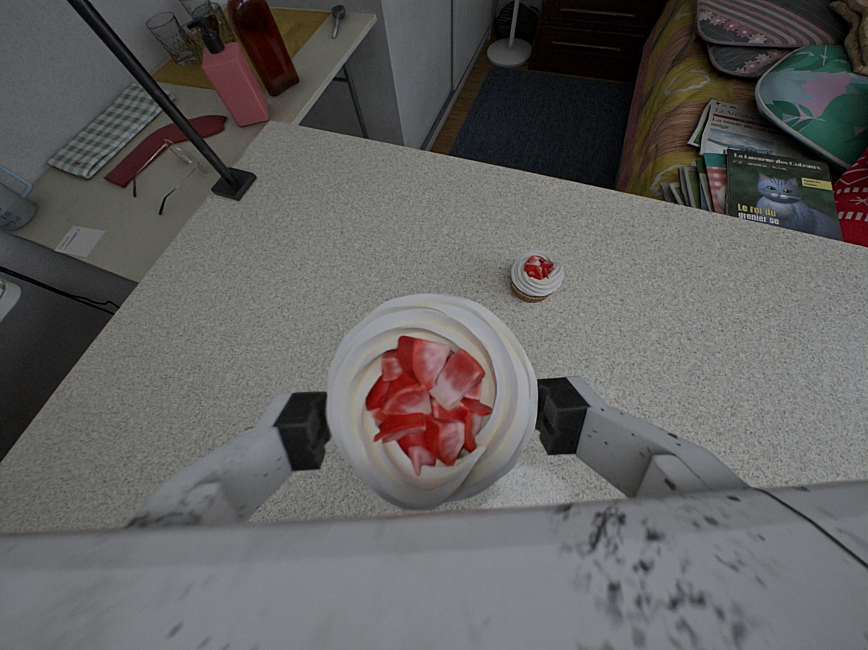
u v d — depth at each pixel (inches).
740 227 15.66
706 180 27.25
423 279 16.34
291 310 16.43
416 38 45.56
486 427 3.16
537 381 3.50
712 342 13.64
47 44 26.28
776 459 11.72
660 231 16.03
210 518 2.16
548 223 16.91
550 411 3.18
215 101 29.76
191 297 17.41
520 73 72.18
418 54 47.72
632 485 2.78
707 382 13.03
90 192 26.50
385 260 17.04
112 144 27.78
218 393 15.05
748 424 12.28
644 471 2.64
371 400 3.14
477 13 64.37
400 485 2.87
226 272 17.84
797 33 33.90
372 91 44.27
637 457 2.67
